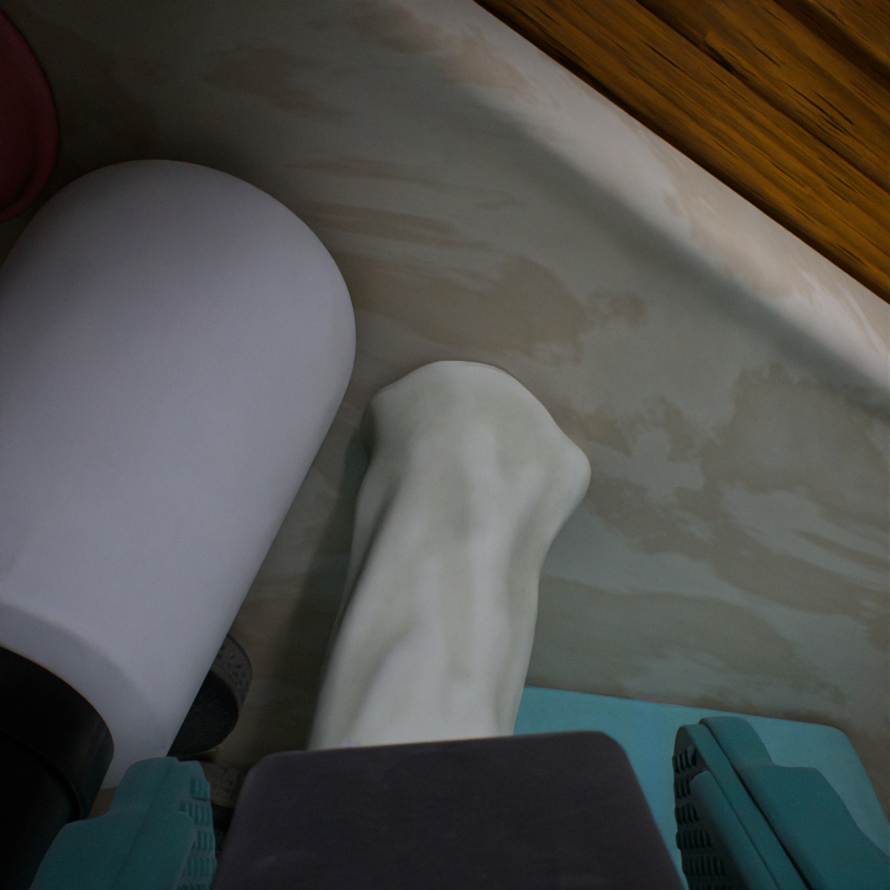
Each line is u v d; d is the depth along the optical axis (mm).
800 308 282
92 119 286
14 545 212
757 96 341
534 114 262
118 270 252
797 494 325
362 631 271
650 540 348
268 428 256
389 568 280
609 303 294
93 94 281
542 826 90
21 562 211
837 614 355
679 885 82
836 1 411
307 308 273
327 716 263
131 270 253
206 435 241
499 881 82
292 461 266
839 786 364
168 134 285
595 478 336
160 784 184
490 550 283
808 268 288
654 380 307
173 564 228
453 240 290
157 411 237
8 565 210
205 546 236
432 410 310
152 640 221
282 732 461
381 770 102
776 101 359
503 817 92
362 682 262
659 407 313
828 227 325
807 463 317
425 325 310
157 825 170
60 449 225
